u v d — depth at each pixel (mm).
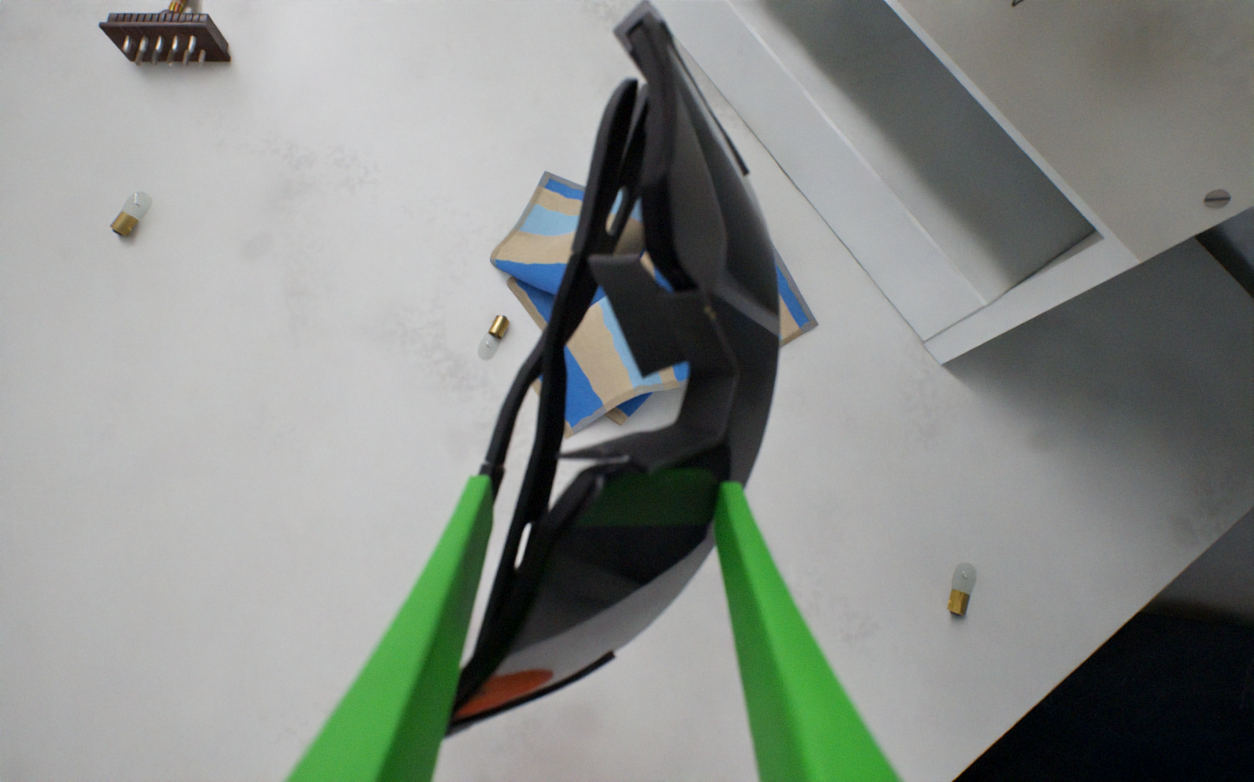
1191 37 188
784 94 337
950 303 313
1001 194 316
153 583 283
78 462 296
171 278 325
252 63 366
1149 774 434
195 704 271
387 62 373
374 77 369
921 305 330
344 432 308
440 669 71
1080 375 344
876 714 288
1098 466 329
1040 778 489
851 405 330
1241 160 192
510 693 93
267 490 298
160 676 273
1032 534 317
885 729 286
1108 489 326
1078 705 535
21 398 303
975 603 305
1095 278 247
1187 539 321
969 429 331
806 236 358
